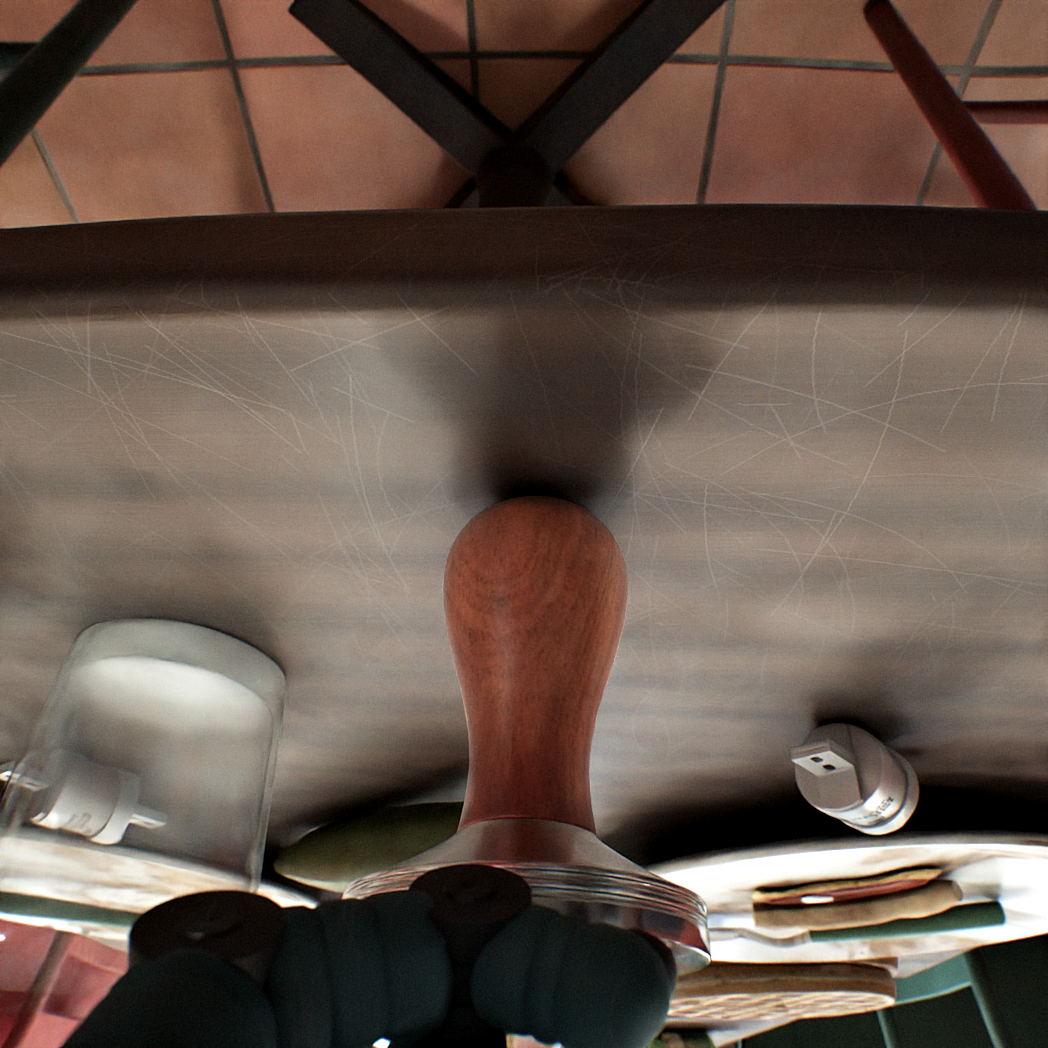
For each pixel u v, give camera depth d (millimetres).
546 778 131
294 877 357
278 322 136
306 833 380
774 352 137
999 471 159
